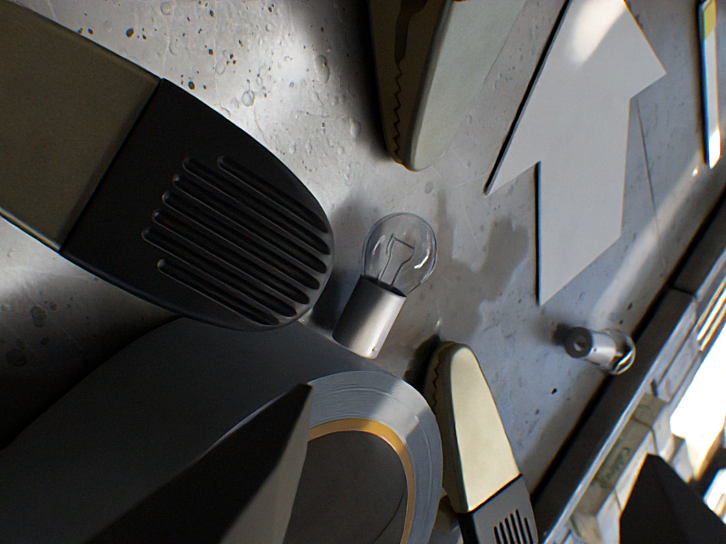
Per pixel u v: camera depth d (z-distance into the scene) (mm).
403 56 194
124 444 148
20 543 142
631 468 1910
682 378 2563
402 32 189
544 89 264
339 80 196
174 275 128
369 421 176
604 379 401
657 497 69
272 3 174
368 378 171
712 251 423
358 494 216
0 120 115
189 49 162
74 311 162
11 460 154
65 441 154
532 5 247
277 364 162
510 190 273
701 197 418
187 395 154
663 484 69
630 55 302
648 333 409
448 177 244
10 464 154
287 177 133
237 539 57
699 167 402
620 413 389
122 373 165
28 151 117
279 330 181
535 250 301
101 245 122
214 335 173
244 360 163
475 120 244
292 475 74
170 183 125
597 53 282
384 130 210
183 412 151
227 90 172
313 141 197
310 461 231
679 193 393
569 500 374
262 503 61
